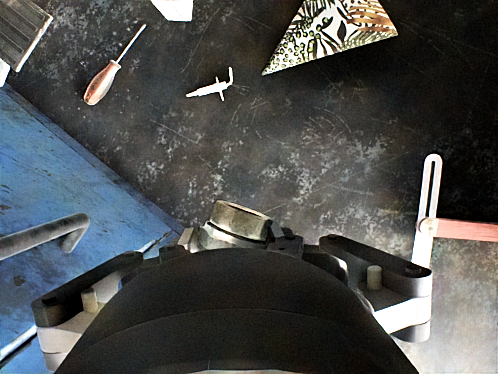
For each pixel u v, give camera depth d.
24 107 0.487
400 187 0.496
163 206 0.539
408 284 0.109
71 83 0.535
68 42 0.529
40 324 0.107
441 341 0.512
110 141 0.538
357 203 0.506
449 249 0.497
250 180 0.520
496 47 0.460
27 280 0.223
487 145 0.476
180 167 0.529
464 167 0.483
